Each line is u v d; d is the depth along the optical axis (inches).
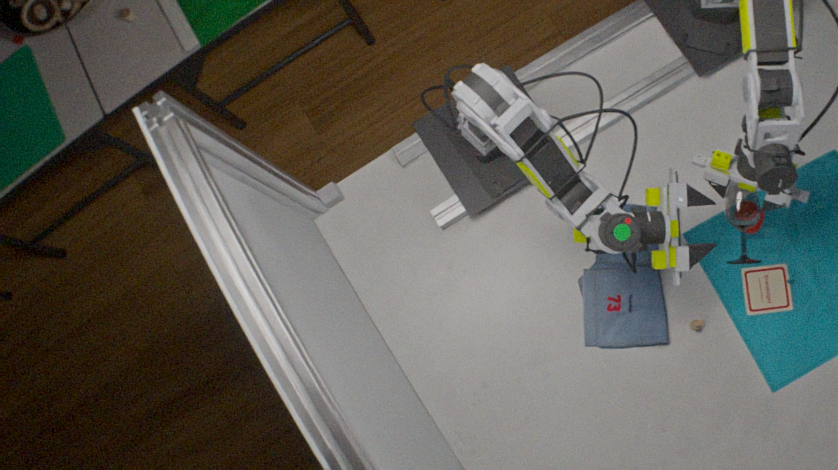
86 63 73.01
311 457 96.02
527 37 104.03
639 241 54.01
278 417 96.69
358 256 63.43
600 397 62.01
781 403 62.03
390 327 62.64
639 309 62.68
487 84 46.77
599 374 62.27
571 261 63.51
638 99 63.81
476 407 61.81
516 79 63.73
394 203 64.07
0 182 70.37
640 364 62.40
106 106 72.34
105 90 72.58
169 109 37.72
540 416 61.76
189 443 96.01
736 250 63.69
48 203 100.38
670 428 61.71
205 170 38.25
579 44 64.74
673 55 66.05
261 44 103.76
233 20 72.77
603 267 63.08
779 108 49.08
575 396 62.01
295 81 103.00
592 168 64.60
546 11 104.58
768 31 46.65
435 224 63.85
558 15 104.51
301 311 46.08
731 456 61.42
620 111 50.16
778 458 61.41
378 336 61.55
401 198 64.13
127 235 99.83
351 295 61.13
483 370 62.23
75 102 72.40
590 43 64.47
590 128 63.44
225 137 45.31
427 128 63.10
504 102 47.30
